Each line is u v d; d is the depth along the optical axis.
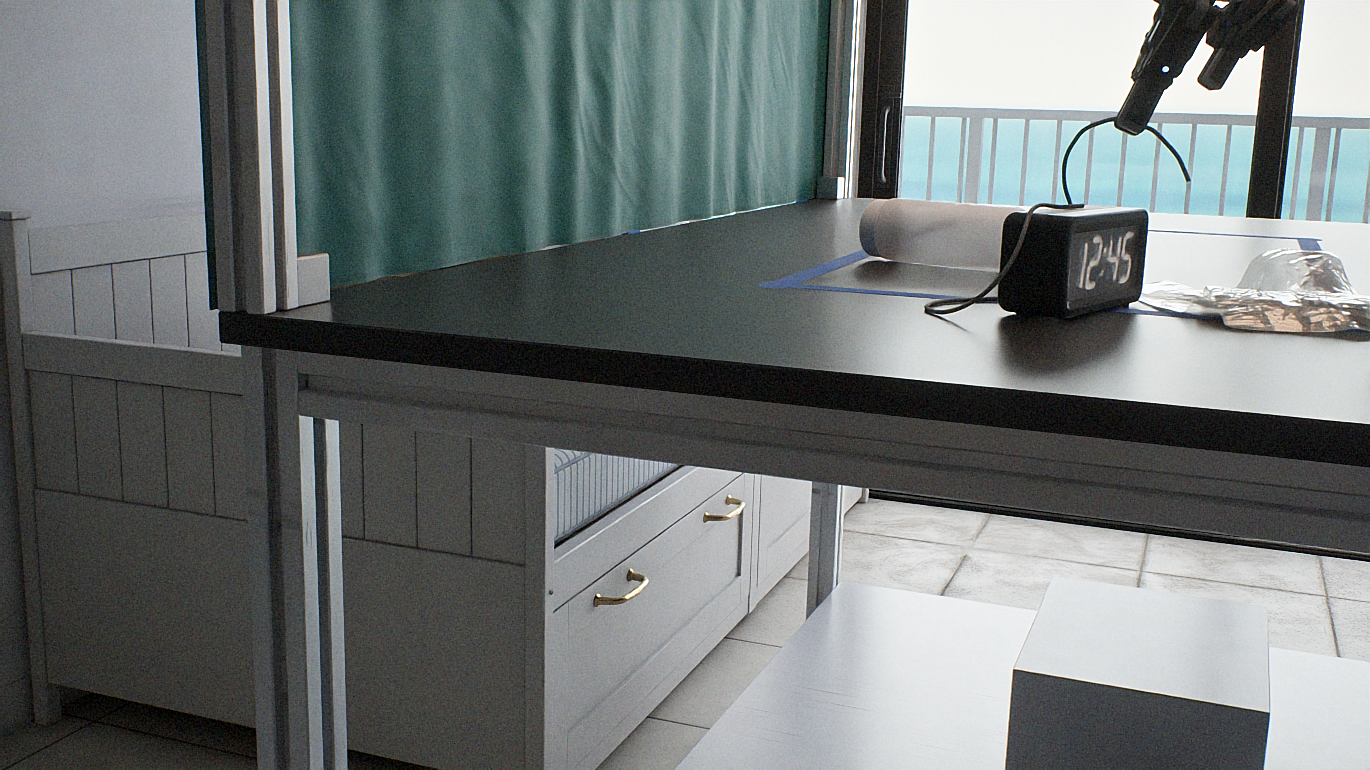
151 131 2.503
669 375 0.848
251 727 2.188
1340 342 0.963
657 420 0.879
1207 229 1.886
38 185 2.277
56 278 2.277
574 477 2.106
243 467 2.106
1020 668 1.709
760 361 0.835
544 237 1.431
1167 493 0.764
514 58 1.329
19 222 2.186
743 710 1.935
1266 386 0.799
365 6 1.106
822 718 1.916
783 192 2.143
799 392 0.818
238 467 2.109
